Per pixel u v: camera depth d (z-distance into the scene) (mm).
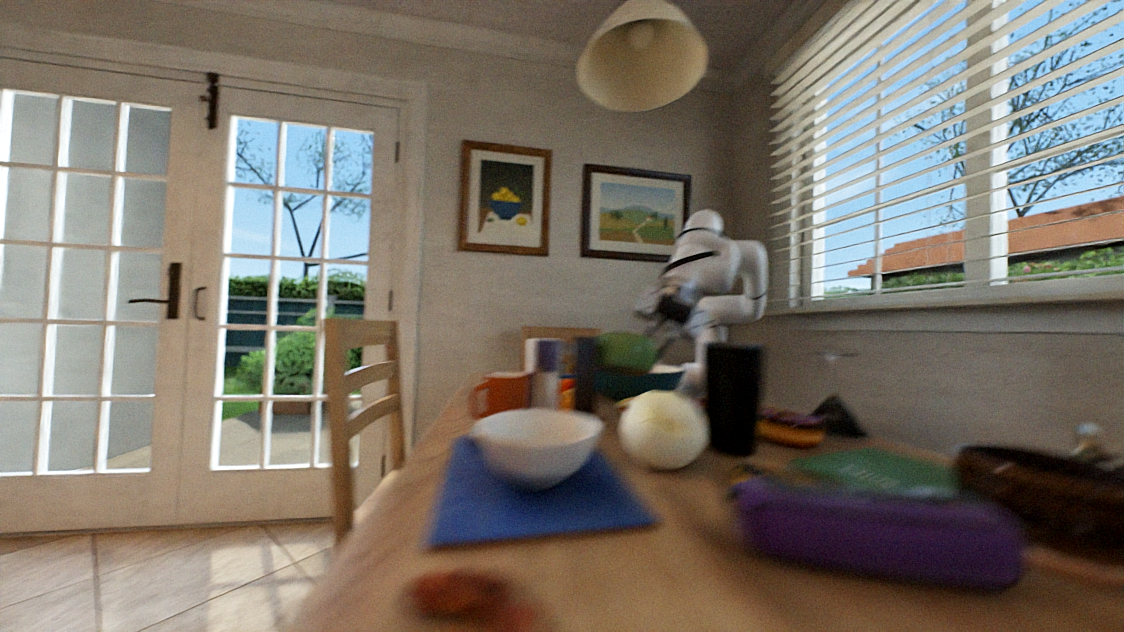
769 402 1693
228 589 1221
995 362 918
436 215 1762
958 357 993
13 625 1054
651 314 653
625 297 1919
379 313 1714
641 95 964
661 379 859
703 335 1022
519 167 1826
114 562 1334
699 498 398
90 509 1509
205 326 1591
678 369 999
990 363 927
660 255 1943
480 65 1811
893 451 587
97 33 1539
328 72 1671
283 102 1660
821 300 1484
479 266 1793
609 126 1921
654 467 479
